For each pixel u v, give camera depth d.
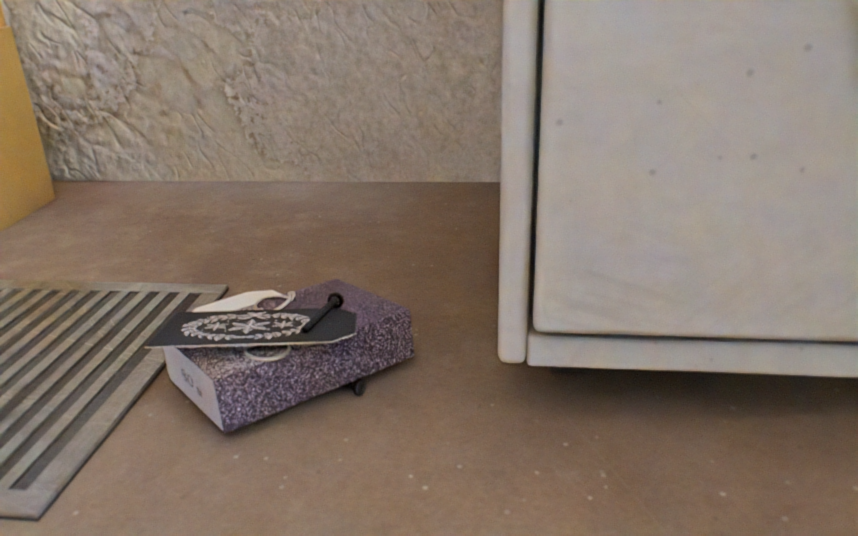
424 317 0.404
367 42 0.598
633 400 0.323
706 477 0.275
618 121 0.246
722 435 0.298
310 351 0.314
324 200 0.603
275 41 0.607
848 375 0.281
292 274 0.465
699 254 0.262
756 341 0.282
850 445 0.289
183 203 0.609
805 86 0.234
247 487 0.279
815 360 0.280
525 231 0.273
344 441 0.303
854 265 0.257
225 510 0.268
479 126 0.615
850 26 0.225
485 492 0.272
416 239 0.514
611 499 0.266
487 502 0.267
